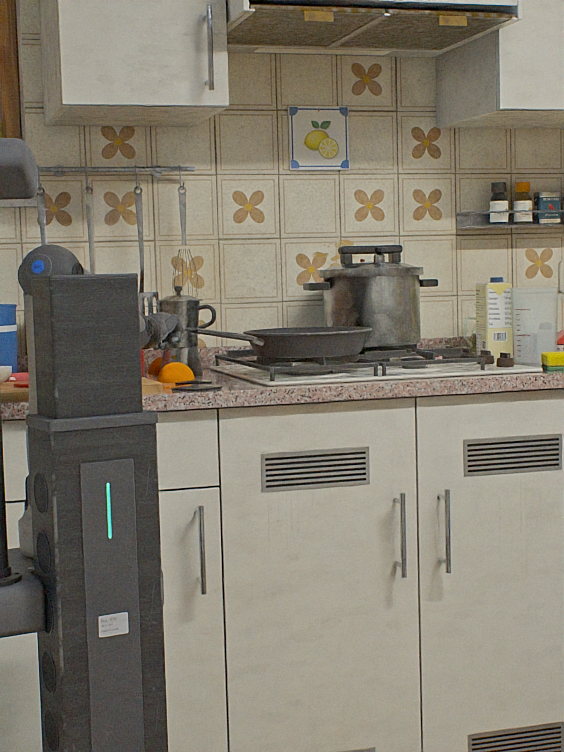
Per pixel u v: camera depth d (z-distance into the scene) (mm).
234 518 2418
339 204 3036
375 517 2500
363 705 2524
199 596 2411
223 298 2974
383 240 3075
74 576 1862
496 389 2529
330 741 2510
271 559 2446
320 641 2487
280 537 2447
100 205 2876
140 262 2833
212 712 2436
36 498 1909
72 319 1850
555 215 3127
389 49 2950
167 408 2343
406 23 2652
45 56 2730
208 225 2950
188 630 2410
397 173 3072
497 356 2896
